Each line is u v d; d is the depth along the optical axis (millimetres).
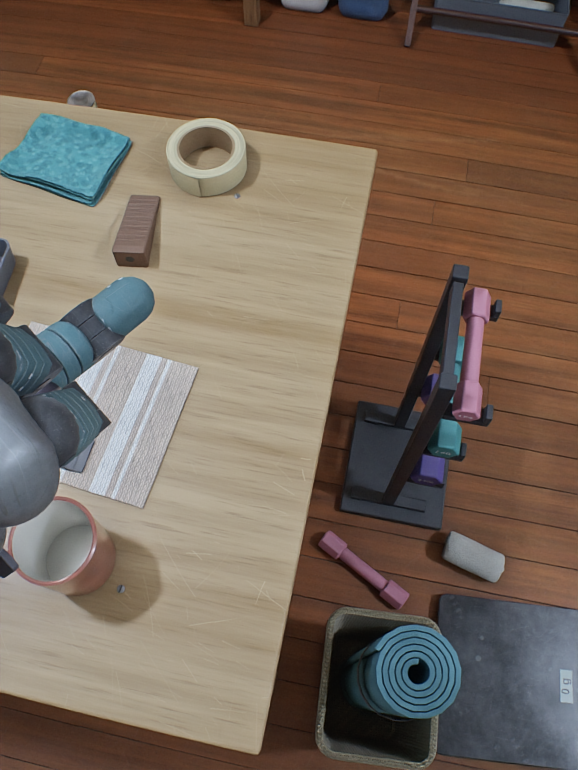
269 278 834
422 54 2053
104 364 782
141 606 673
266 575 687
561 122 1939
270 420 756
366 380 1595
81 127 917
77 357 393
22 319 810
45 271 838
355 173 903
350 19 2120
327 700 1302
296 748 1275
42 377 314
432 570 1414
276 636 662
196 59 2042
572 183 1844
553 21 1986
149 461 734
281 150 920
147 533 704
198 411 761
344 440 1533
